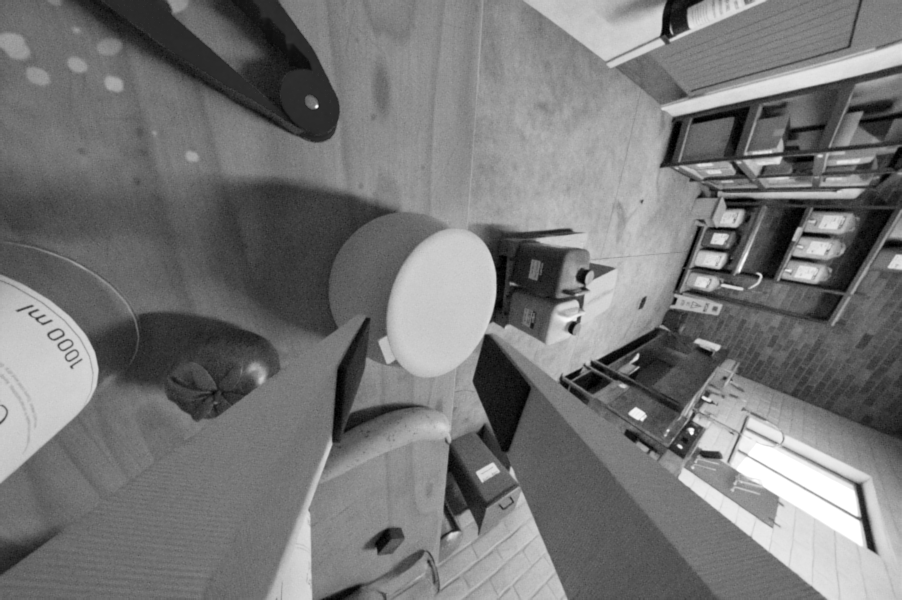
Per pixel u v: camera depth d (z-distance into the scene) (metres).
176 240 0.123
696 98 1.589
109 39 0.089
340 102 0.139
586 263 1.107
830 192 2.203
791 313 2.760
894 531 1.405
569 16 1.051
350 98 0.141
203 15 0.101
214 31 0.104
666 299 3.507
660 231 2.546
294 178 0.141
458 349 0.158
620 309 2.659
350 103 0.142
